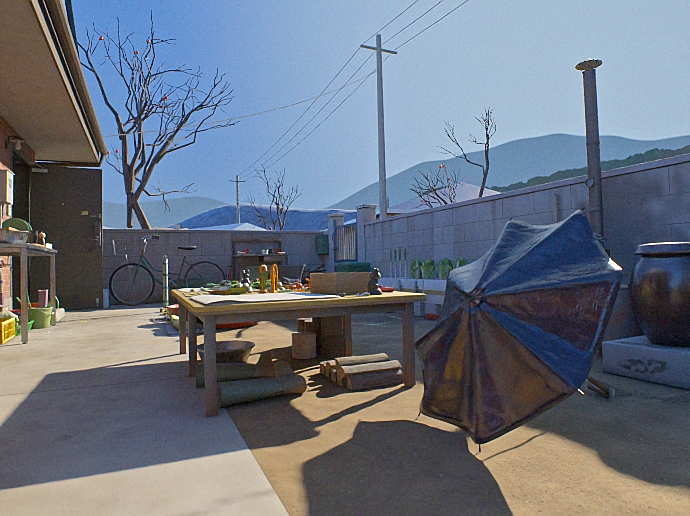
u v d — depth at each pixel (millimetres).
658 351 1946
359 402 1842
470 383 1454
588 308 1258
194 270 7314
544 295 1353
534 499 1041
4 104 4561
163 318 5073
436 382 1591
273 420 1632
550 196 3813
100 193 6559
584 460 1233
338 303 1867
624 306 2427
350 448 1365
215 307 1659
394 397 1901
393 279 5291
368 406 1792
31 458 1299
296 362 2654
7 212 5136
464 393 1492
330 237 8289
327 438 1462
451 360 1553
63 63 3957
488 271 1607
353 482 1155
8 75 3883
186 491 1107
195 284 7393
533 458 1260
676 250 1954
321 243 8367
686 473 1120
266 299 1814
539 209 3924
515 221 1789
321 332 2755
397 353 2853
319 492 1106
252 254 7618
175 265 7529
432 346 1755
